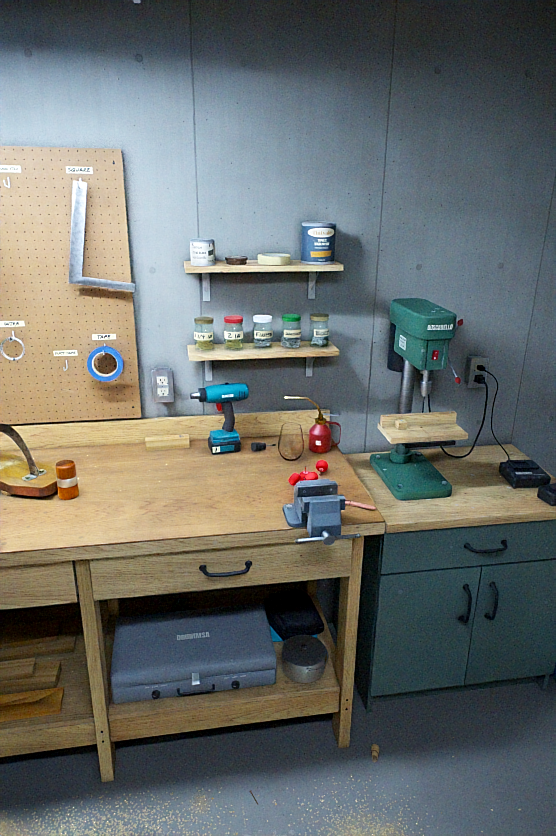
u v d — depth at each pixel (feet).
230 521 5.624
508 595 6.932
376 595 6.703
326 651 6.858
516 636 7.178
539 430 8.170
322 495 5.462
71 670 6.798
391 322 7.033
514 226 7.110
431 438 6.535
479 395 7.831
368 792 6.374
